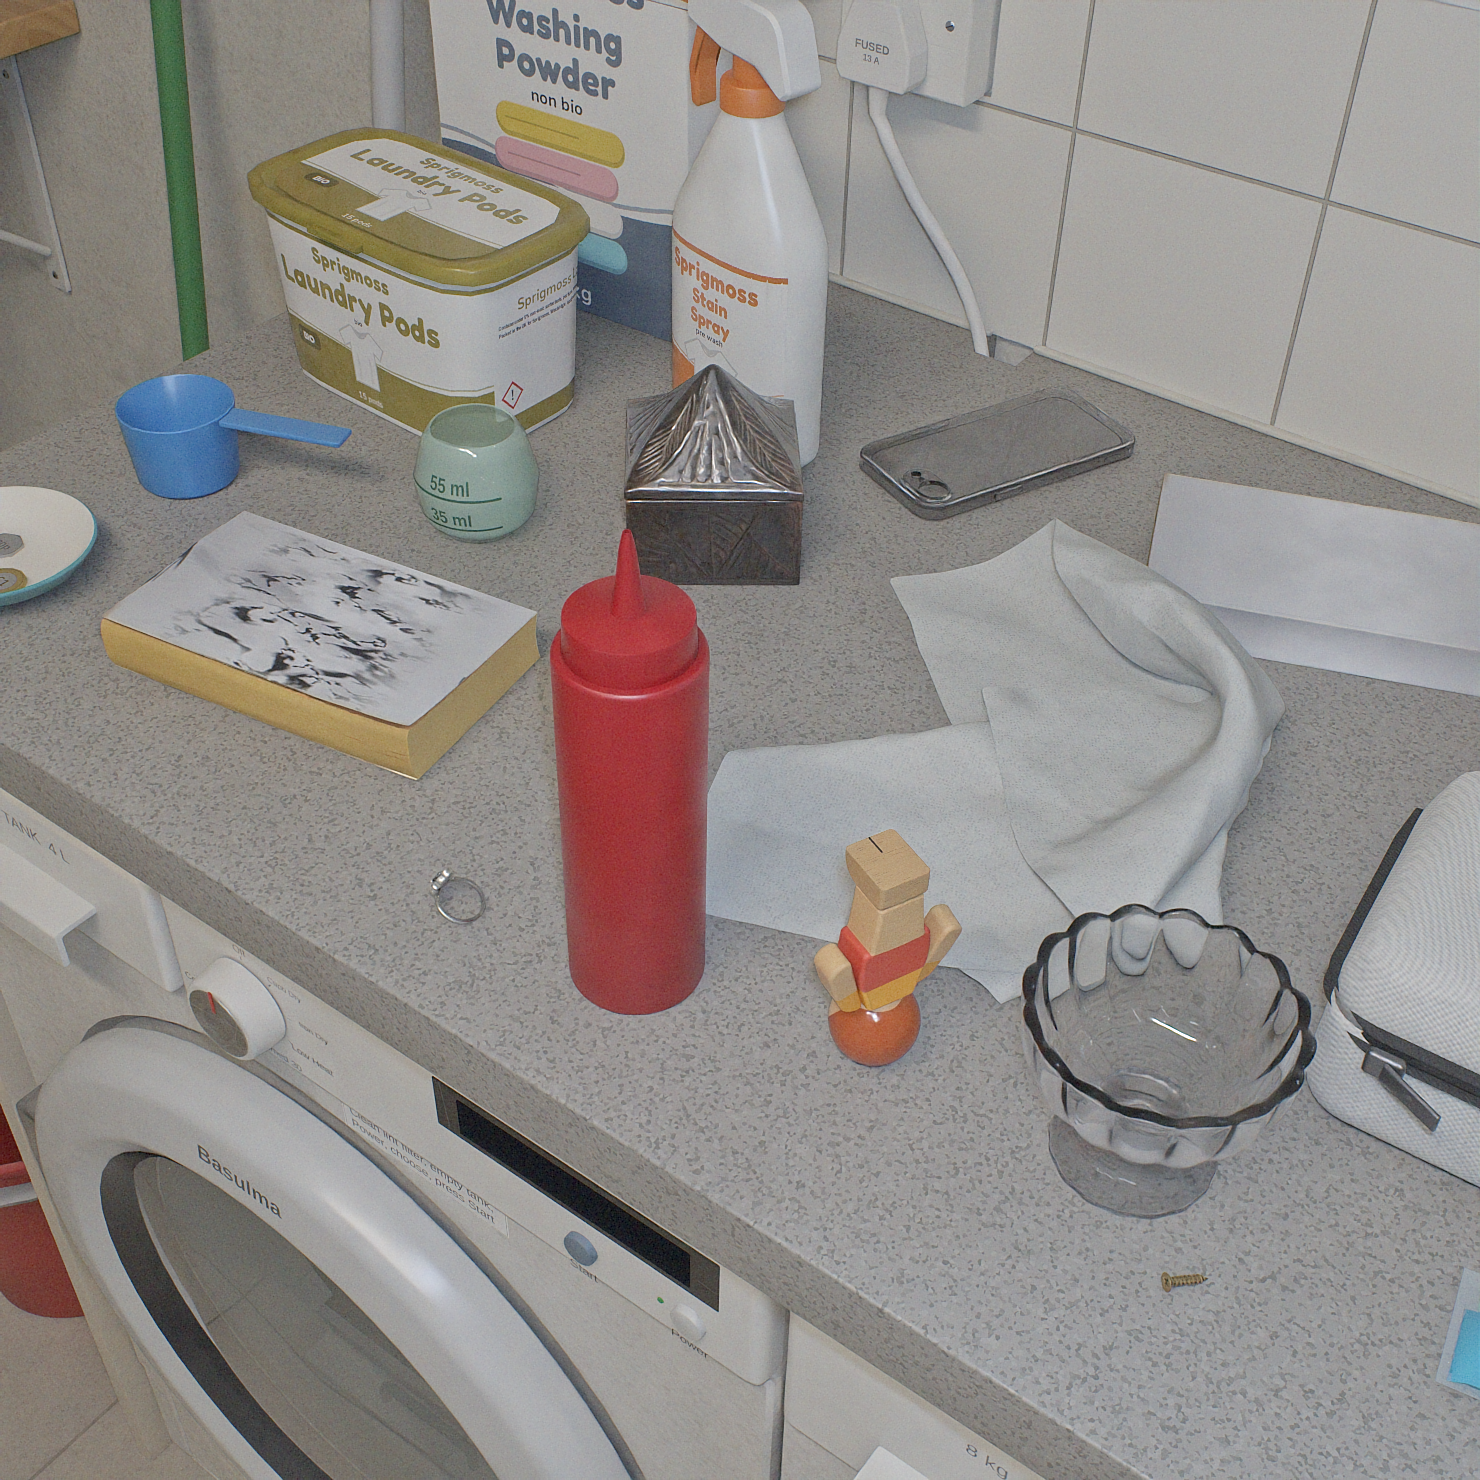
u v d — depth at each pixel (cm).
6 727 83.1
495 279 93.6
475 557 94.0
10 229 177.8
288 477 99.3
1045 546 91.7
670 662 60.4
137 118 155.8
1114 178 102.3
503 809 79.6
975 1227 63.8
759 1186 65.0
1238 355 103.5
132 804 79.4
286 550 89.1
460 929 74.1
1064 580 86.5
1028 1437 60.0
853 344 111.8
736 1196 64.6
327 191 99.8
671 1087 68.2
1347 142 93.3
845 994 65.2
